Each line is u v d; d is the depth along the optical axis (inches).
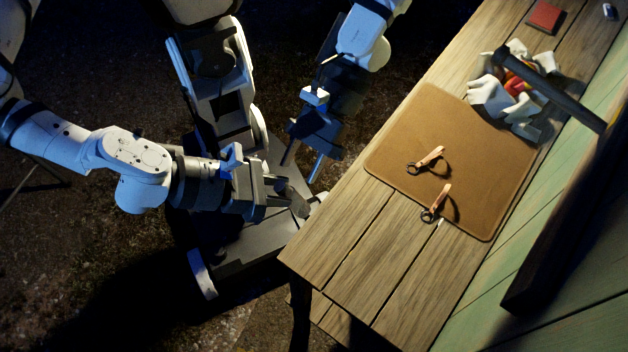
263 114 88.91
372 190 45.28
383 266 42.10
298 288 50.46
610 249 15.57
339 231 43.43
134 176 28.55
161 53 94.70
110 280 74.65
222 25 41.99
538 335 16.86
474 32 54.13
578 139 35.53
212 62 44.67
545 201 32.34
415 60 95.15
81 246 77.21
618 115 22.21
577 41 53.94
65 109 88.56
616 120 22.05
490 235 43.44
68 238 77.74
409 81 92.84
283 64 93.70
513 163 46.74
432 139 47.72
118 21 98.15
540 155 47.32
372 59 32.68
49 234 77.96
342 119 33.99
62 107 88.74
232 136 54.97
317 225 43.64
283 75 92.10
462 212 44.37
